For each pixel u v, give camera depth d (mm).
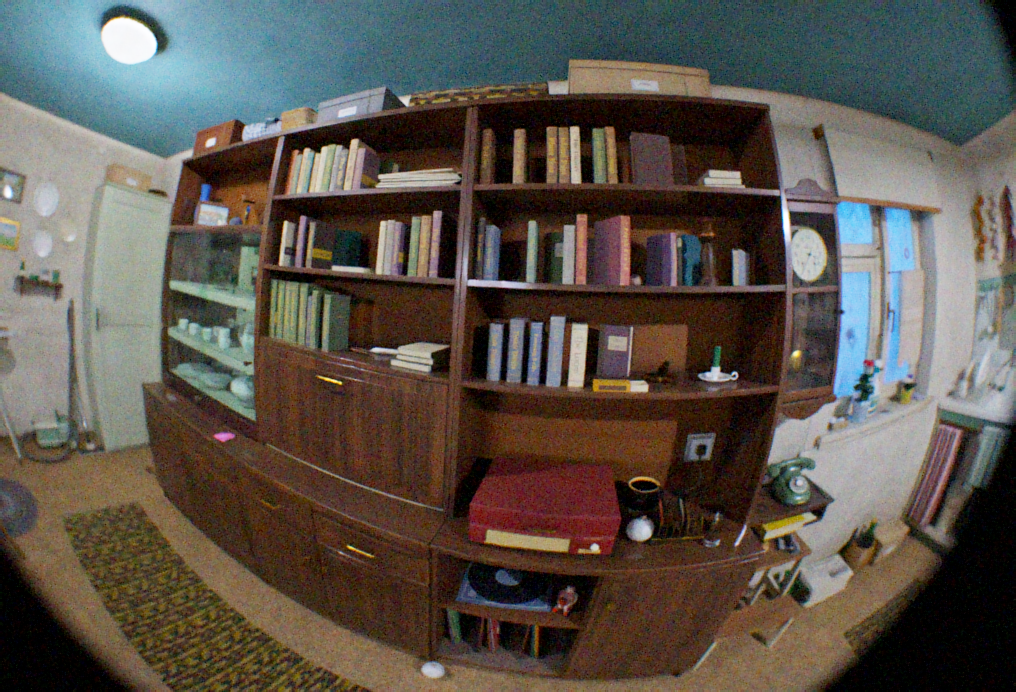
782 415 890
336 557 786
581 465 991
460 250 1008
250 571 904
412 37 1101
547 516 713
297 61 1202
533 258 1001
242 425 1156
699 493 878
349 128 1254
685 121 992
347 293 1440
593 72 997
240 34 974
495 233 1057
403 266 1148
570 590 673
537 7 923
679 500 740
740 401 905
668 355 1061
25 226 921
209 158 1534
